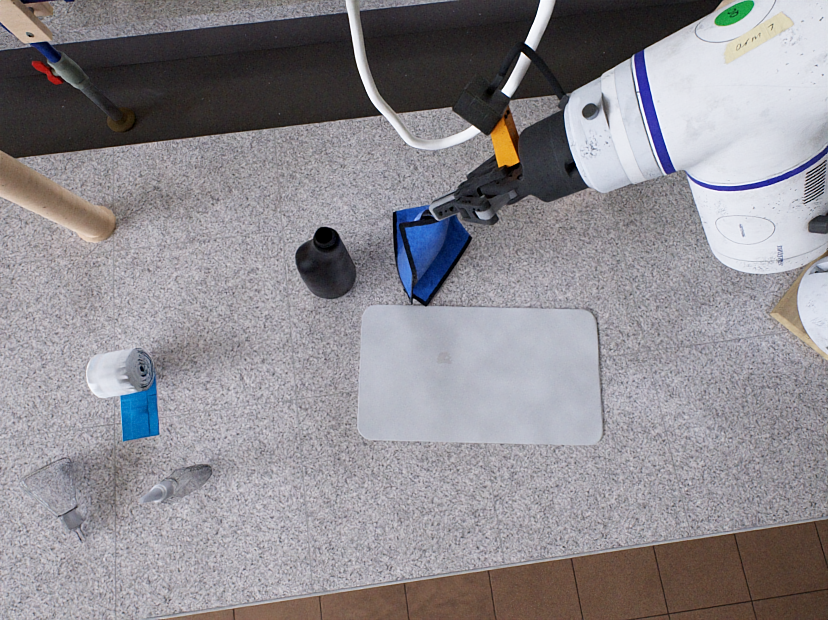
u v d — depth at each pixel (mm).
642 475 655
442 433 664
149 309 700
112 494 647
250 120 876
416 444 662
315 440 663
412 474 654
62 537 635
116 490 648
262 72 897
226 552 632
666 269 717
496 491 650
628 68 310
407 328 695
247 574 627
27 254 717
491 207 389
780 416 673
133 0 811
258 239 723
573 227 730
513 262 718
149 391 675
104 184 741
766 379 683
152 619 615
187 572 627
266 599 621
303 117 878
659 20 926
